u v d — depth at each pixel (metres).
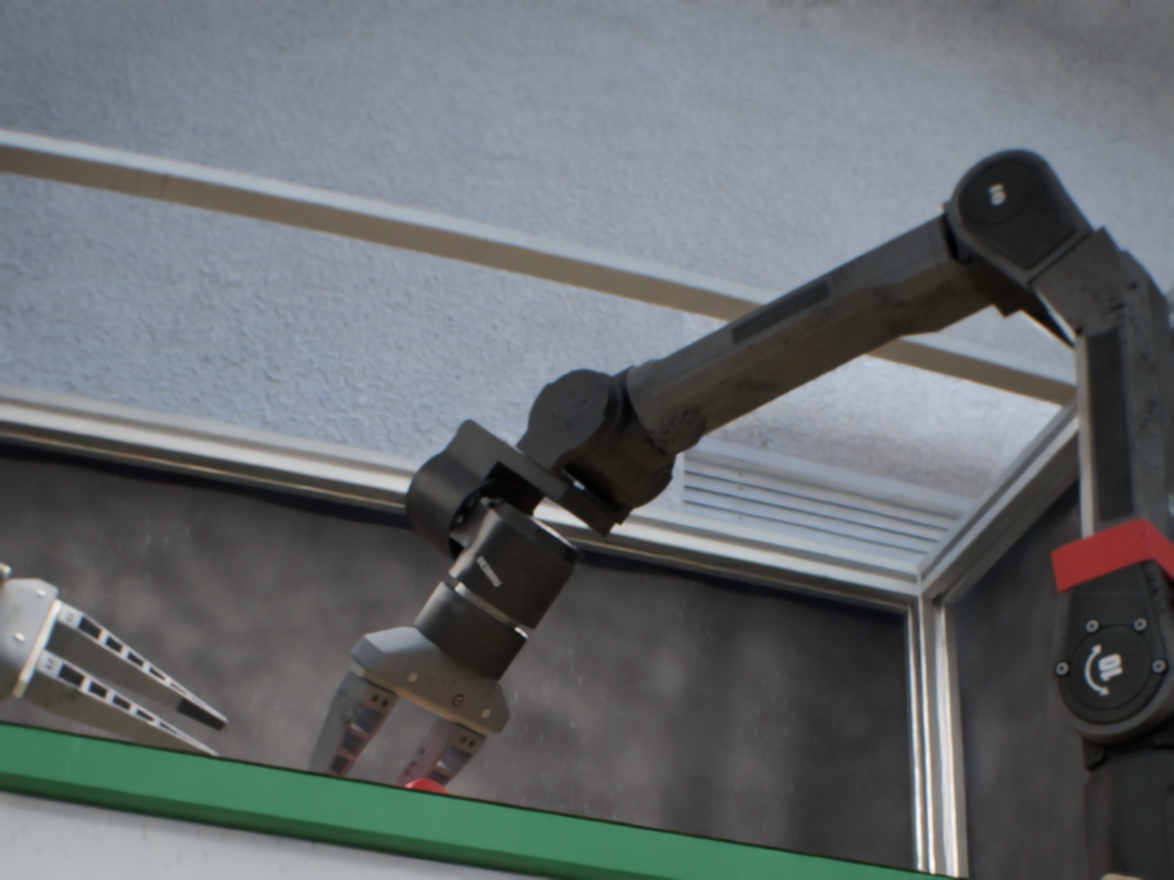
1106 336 0.978
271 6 2.957
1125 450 0.948
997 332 3.152
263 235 2.780
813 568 2.056
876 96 3.288
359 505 1.963
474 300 2.848
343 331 2.757
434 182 2.912
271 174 2.827
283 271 2.766
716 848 0.715
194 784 0.663
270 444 1.916
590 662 1.997
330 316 2.761
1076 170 3.379
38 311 2.619
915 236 1.074
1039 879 1.868
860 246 3.130
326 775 0.681
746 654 2.055
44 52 2.792
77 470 1.896
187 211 2.757
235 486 1.941
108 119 2.779
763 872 0.717
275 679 1.885
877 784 2.047
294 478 1.922
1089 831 0.891
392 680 1.157
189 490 1.926
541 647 1.982
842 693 2.077
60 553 1.857
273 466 1.907
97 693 1.096
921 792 2.022
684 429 1.151
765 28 3.272
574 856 0.697
